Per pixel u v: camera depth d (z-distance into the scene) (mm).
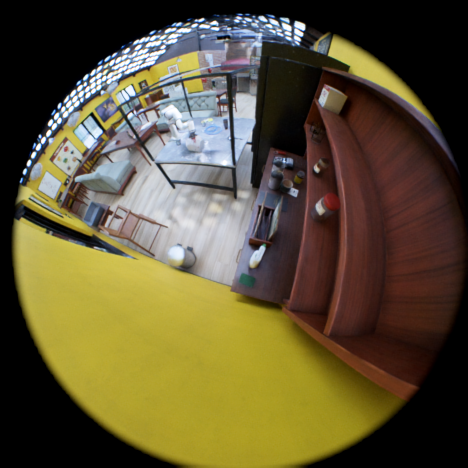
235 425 56
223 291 1092
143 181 2119
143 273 663
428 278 77
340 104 339
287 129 911
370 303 200
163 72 1906
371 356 87
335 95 300
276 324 526
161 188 2053
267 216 922
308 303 437
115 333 135
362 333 183
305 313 414
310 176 568
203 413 67
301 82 424
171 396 78
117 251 1080
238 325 425
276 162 933
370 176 287
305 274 462
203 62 1823
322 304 434
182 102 1939
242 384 141
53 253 144
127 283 395
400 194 176
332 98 329
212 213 1920
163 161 1339
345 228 242
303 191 991
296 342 350
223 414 72
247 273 846
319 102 446
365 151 311
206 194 1998
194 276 1483
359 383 99
